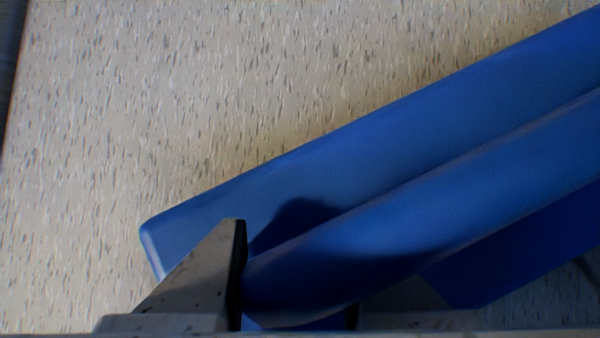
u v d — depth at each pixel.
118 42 0.180
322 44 0.179
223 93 0.176
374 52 0.178
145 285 0.164
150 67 0.178
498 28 0.179
